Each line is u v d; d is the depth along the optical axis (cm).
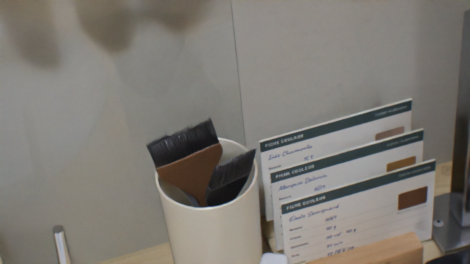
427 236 99.5
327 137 95.0
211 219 85.6
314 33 93.1
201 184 89.3
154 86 91.9
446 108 103.6
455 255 96.7
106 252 103.3
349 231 96.0
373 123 95.4
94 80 89.7
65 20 85.1
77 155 94.5
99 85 90.2
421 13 95.0
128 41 88.1
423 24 95.9
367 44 95.6
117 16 86.2
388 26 94.9
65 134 92.6
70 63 87.9
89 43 87.2
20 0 82.8
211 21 89.2
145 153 96.5
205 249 88.3
